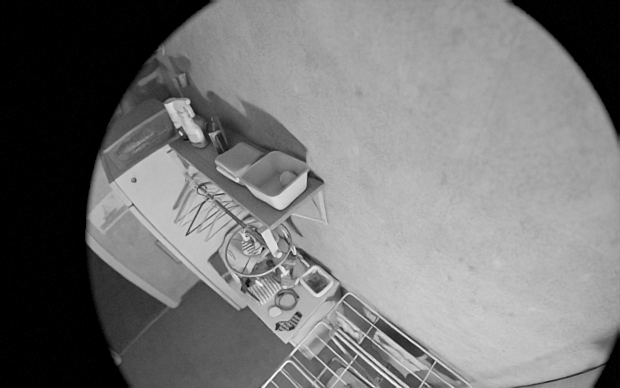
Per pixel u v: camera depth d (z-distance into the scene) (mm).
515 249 549
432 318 1077
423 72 423
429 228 698
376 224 864
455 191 556
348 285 1541
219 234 1654
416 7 350
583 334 558
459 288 796
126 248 1648
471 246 638
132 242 1673
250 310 2344
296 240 1621
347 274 1415
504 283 644
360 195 809
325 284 1547
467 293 785
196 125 955
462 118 436
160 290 2094
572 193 387
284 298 1517
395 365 1692
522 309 661
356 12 414
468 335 967
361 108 570
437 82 420
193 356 2063
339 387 1971
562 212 420
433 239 719
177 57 992
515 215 494
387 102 515
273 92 736
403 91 474
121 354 1983
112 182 937
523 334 729
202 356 2069
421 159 559
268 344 2163
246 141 1049
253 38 623
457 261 714
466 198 550
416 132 520
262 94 780
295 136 824
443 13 334
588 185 359
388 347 1478
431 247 750
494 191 492
